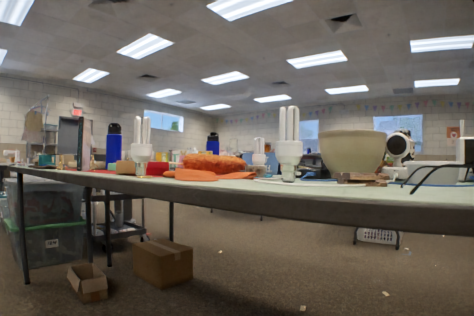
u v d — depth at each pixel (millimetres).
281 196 277
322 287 1607
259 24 3959
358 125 8125
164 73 6351
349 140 537
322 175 616
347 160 548
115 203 3339
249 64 5725
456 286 1376
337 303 1380
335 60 5182
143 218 2413
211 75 6517
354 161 542
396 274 1714
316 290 1568
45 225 1672
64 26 3716
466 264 1706
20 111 5830
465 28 3105
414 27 3448
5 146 5569
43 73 5789
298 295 1510
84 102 7267
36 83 6109
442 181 403
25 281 1356
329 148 572
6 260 1656
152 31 4180
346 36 4113
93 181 541
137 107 8748
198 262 2073
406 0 2831
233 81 6979
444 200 194
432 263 1839
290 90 7627
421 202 198
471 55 3905
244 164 706
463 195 229
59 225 1748
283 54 5097
